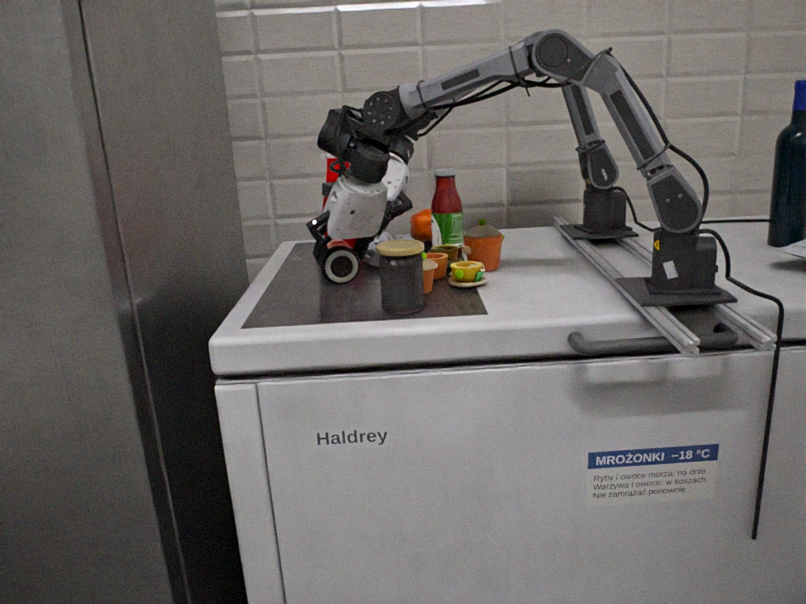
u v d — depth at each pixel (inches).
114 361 37.08
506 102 65.18
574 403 40.27
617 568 43.93
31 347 36.68
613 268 46.25
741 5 63.26
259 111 64.61
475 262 46.37
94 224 34.83
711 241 38.24
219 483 53.59
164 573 41.30
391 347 38.80
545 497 42.12
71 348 36.77
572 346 38.01
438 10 62.52
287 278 50.61
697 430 41.12
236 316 42.28
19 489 39.23
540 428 40.68
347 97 64.53
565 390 40.00
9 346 36.61
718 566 44.19
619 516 42.74
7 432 38.13
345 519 42.08
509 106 65.30
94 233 34.96
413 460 41.01
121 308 37.06
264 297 45.99
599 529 42.97
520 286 45.56
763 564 44.29
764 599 45.16
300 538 42.37
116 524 40.14
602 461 41.49
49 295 35.85
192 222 50.56
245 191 66.80
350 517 42.05
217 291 56.36
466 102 41.29
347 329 38.87
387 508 41.95
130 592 41.62
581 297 42.51
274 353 38.66
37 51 32.26
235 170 66.17
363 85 64.25
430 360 39.18
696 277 38.68
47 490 39.31
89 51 34.70
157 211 43.28
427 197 67.63
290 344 38.53
